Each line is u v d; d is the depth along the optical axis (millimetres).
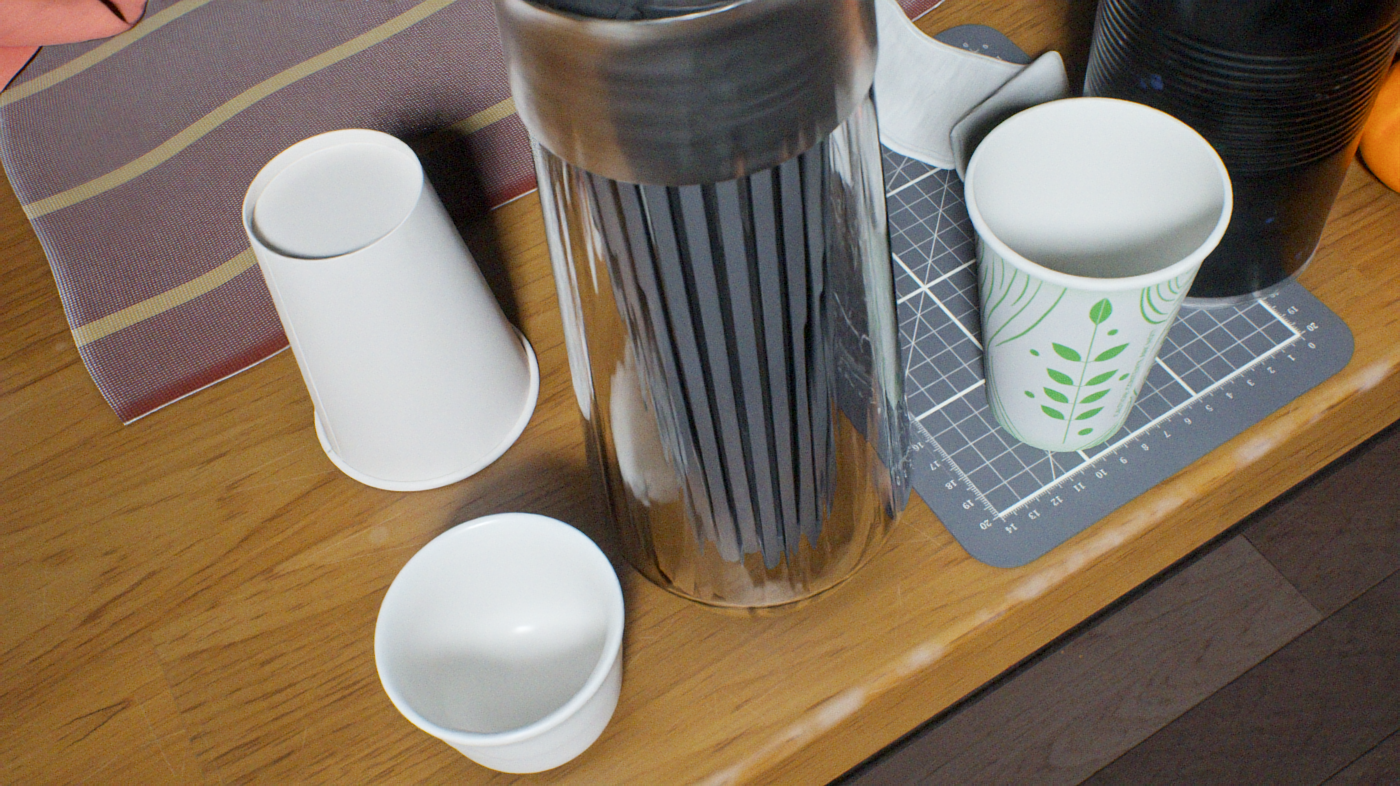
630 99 274
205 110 644
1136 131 438
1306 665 1388
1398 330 507
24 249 604
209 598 491
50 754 461
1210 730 1359
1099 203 464
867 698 448
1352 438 532
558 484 504
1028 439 488
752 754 438
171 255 589
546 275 565
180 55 670
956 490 484
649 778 436
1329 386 496
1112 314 408
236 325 561
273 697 465
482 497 504
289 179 456
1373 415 525
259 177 449
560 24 263
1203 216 425
